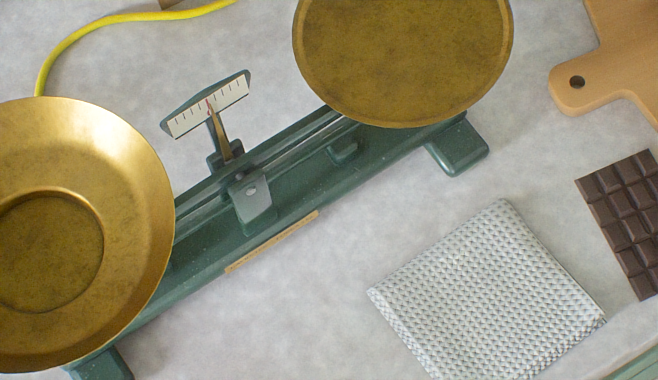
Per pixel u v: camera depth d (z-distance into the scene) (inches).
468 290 49.70
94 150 45.25
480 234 50.17
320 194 50.58
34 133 45.50
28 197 45.61
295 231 51.41
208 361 49.78
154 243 43.56
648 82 51.65
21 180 45.42
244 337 50.01
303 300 50.35
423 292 49.70
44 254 44.97
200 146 53.08
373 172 50.91
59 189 45.31
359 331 49.72
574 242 50.26
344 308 50.10
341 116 53.04
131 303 42.78
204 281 49.89
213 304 50.60
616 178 50.87
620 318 49.01
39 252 45.02
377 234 51.07
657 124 51.09
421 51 46.72
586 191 50.73
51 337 43.07
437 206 51.28
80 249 44.93
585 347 48.73
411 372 48.96
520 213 50.88
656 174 50.79
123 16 55.25
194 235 50.40
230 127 53.28
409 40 46.92
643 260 49.62
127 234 44.24
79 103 44.86
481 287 49.70
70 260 44.81
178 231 48.96
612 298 49.32
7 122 45.31
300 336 49.84
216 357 49.82
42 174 45.41
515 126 52.23
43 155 45.52
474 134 51.58
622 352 48.54
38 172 45.44
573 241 50.28
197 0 55.59
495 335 48.97
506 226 50.24
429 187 51.60
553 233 50.47
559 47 53.34
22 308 44.32
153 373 49.79
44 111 45.19
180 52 54.74
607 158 51.40
